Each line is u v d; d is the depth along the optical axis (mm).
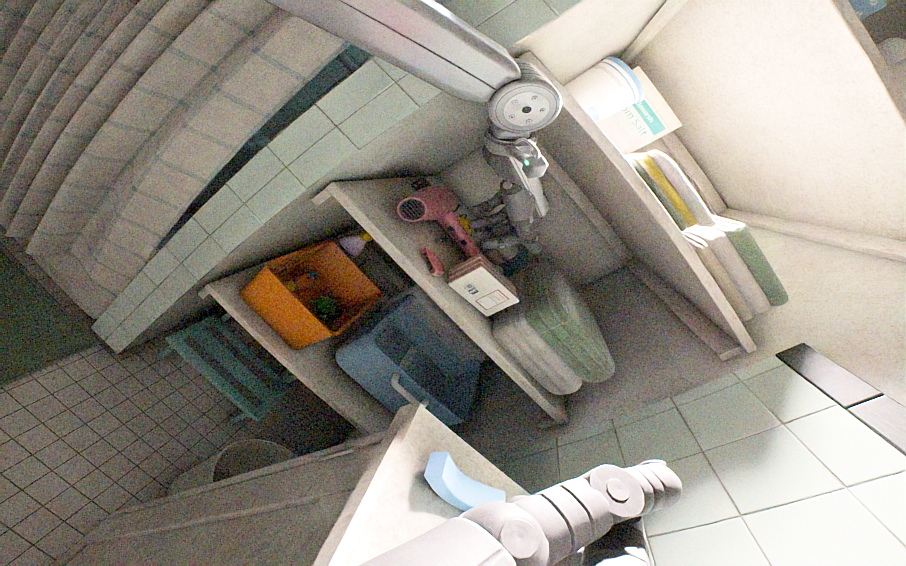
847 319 483
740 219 968
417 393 780
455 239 802
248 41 490
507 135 409
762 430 412
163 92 496
